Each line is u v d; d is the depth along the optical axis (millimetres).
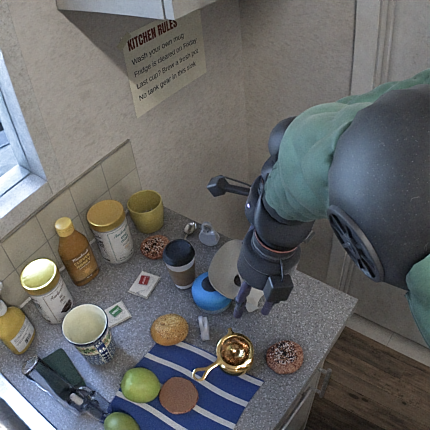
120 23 893
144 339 885
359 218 180
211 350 856
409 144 162
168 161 1236
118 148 1042
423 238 163
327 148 237
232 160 1524
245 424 741
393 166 164
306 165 255
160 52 1032
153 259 1035
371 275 199
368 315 1856
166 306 939
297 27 1139
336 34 1080
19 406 781
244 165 1608
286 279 596
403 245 168
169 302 946
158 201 1105
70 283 1002
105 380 823
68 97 868
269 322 890
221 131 1397
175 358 848
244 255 613
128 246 1023
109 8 667
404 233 165
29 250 928
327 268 1712
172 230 1096
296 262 605
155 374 826
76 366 847
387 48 1059
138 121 1073
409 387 1624
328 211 203
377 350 1768
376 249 179
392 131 169
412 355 1726
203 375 796
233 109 1403
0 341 896
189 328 896
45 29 750
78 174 979
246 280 628
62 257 922
